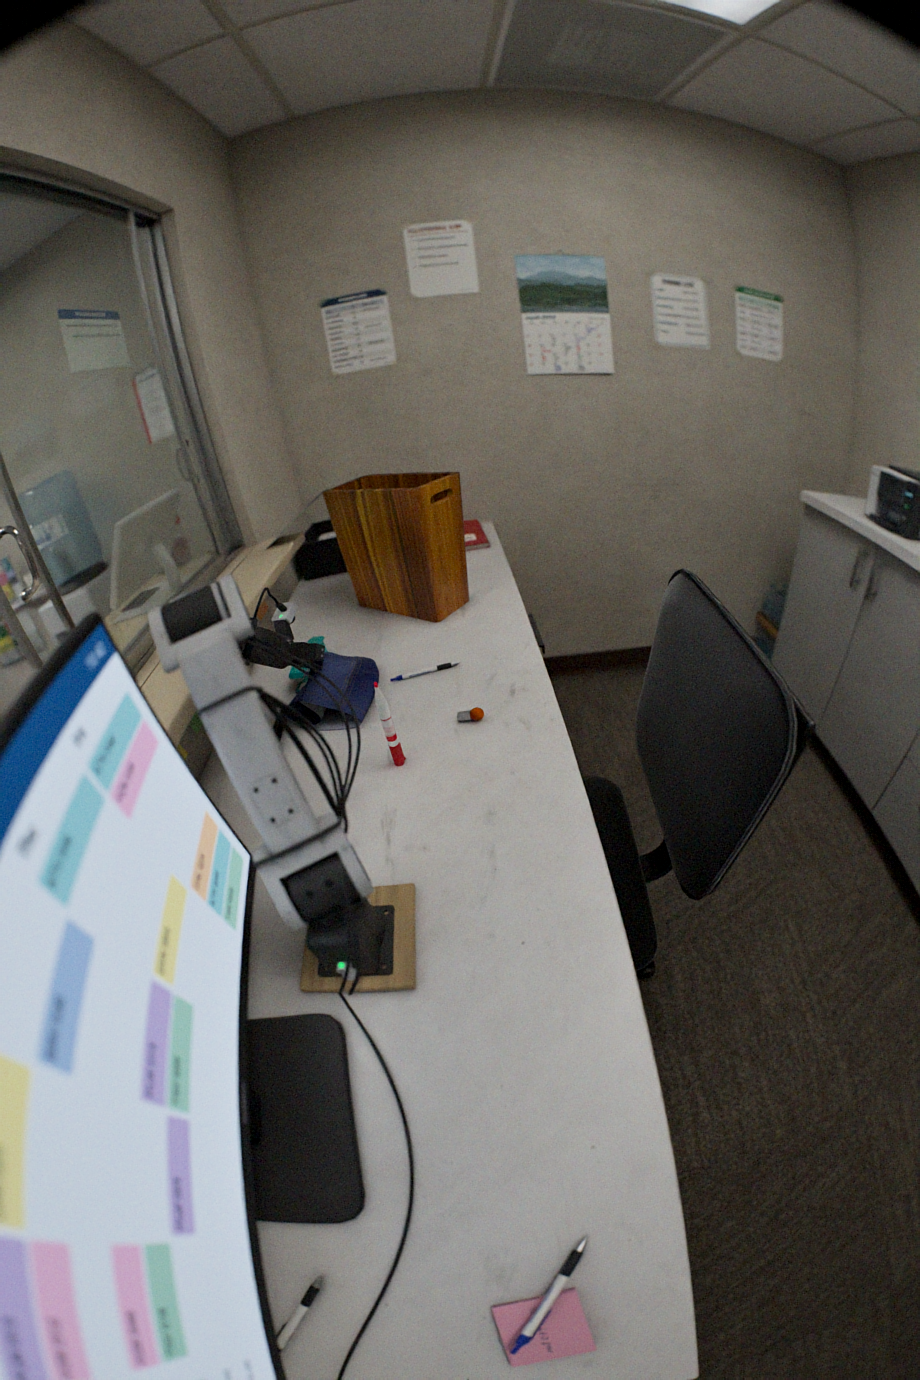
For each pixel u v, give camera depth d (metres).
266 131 0.540
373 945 0.489
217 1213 0.189
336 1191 0.310
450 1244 0.272
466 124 0.609
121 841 0.269
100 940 0.218
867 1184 0.505
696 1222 0.602
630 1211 0.275
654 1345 0.152
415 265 1.000
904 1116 0.592
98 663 0.277
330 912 0.437
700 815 0.587
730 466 1.471
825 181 0.517
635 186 0.756
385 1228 0.287
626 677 2.045
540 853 0.599
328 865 0.429
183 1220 0.158
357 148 0.658
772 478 1.485
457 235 0.930
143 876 0.284
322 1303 0.218
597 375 1.273
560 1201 0.296
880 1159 0.539
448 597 1.075
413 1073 0.413
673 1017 1.006
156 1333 0.071
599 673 2.090
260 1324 0.137
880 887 1.099
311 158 0.663
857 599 1.146
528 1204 0.298
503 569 1.273
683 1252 0.228
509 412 1.370
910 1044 0.727
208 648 0.362
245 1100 0.298
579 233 0.914
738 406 1.303
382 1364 0.163
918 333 0.705
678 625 0.651
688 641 0.619
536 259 0.989
